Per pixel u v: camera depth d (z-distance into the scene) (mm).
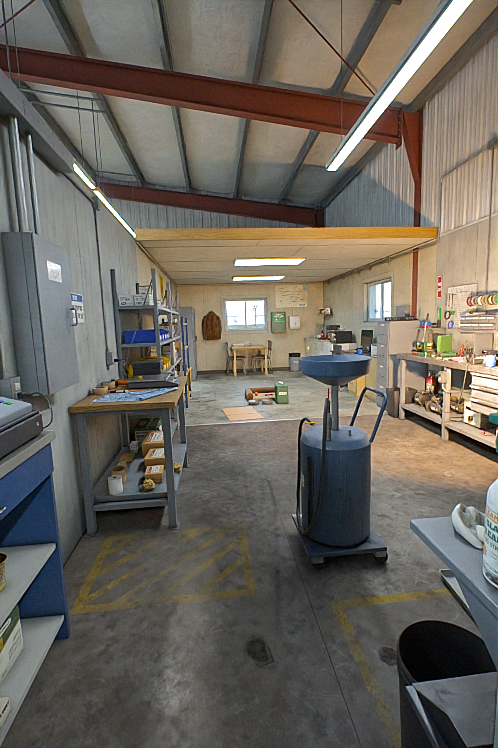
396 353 5408
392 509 2678
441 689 864
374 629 1646
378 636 1609
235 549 2265
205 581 1991
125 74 4939
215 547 2292
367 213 7365
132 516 2699
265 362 9604
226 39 4513
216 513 2704
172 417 5024
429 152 5240
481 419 3747
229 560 2161
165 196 9537
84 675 1472
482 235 4277
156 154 7797
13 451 1280
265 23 4032
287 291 10276
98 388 2698
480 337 4116
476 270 4401
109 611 1801
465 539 741
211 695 1376
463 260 4618
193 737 1237
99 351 3019
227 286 10088
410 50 2340
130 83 4960
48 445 1503
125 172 8943
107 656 1554
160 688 1409
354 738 1219
